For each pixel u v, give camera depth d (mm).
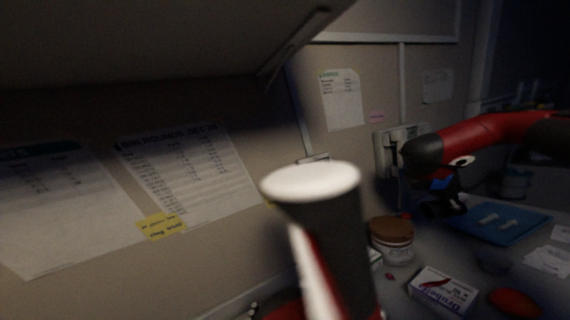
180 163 387
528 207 784
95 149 323
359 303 176
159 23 178
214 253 479
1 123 270
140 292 422
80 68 236
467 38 726
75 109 299
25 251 317
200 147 397
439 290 464
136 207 373
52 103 287
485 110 833
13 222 301
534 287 481
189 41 220
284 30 236
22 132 281
